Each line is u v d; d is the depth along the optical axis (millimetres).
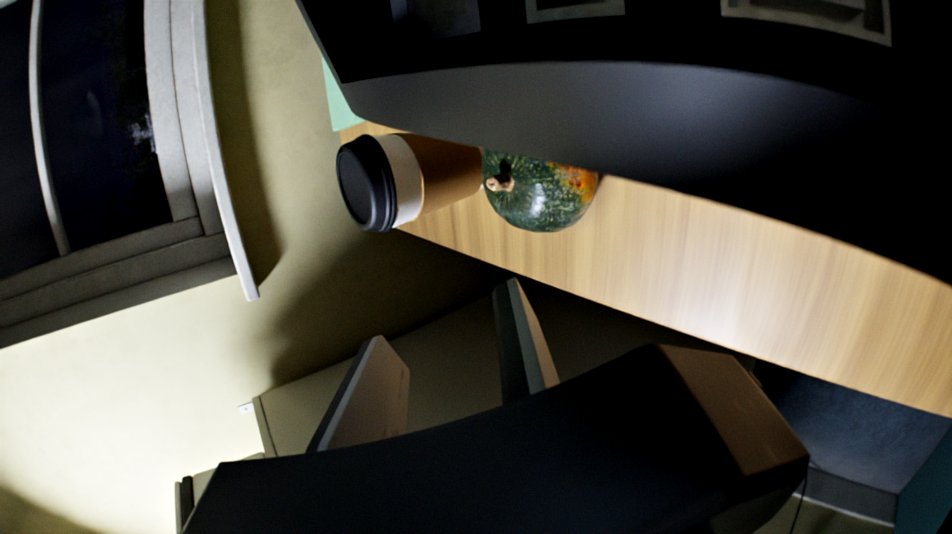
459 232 316
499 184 174
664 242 157
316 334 635
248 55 476
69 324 361
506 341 73
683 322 154
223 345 529
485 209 277
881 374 52
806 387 465
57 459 300
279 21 491
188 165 562
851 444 300
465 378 560
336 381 583
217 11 426
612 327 623
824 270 84
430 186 210
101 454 373
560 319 688
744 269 121
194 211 600
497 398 502
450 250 791
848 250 73
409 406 509
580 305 725
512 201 181
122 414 411
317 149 579
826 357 82
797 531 269
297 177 568
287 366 607
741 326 124
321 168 590
